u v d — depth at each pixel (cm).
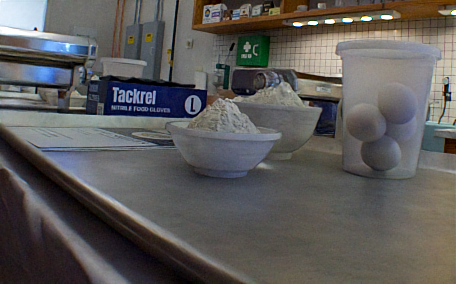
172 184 32.0
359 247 20.3
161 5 479.3
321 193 32.9
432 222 25.1
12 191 27.2
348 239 21.5
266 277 16.1
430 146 184.4
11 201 27.9
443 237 21.9
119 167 36.4
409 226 24.2
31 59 65.2
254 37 345.9
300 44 322.4
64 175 22.4
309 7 317.7
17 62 62.9
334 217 25.9
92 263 16.0
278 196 31.0
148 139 57.5
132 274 15.8
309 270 17.1
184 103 85.4
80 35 529.3
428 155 50.2
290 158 52.1
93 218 22.4
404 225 24.4
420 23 249.7
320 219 25.3
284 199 30.1
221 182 34.5
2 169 30.8
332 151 60.6
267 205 28.0
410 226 24.2
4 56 61.8
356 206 29.1
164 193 28.8
